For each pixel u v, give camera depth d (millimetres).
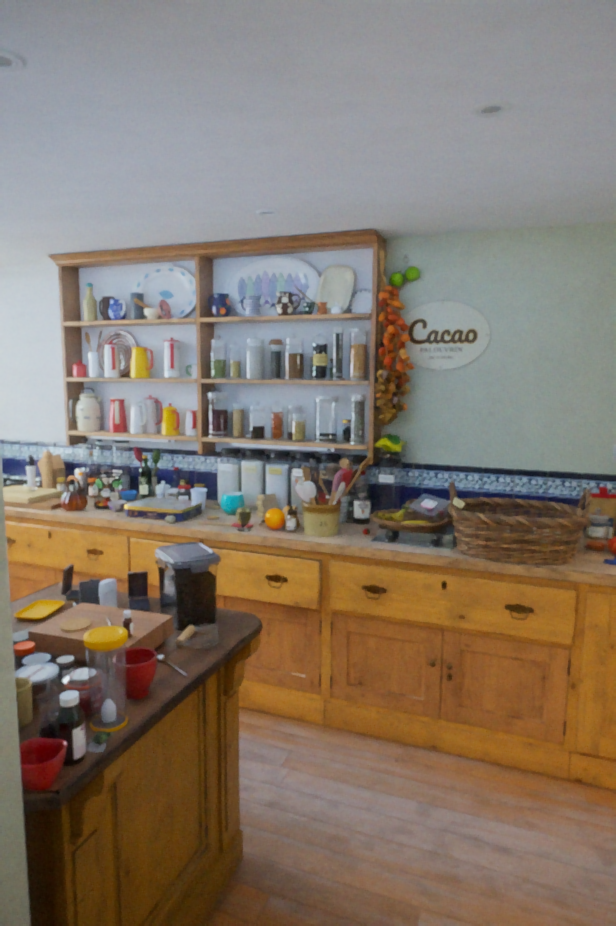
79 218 2795
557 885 2013
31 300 4022
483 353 3050
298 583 2826
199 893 1840
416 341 3156
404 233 3045
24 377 4125
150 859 1653
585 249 2831
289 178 2202
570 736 2525
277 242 3154
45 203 2551
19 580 3543
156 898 1691
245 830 2246
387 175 2161
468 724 2676
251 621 1942
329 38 1283
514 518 2434
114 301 3629
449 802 2401
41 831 1342
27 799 1134
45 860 1349
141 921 1630
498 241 2960
